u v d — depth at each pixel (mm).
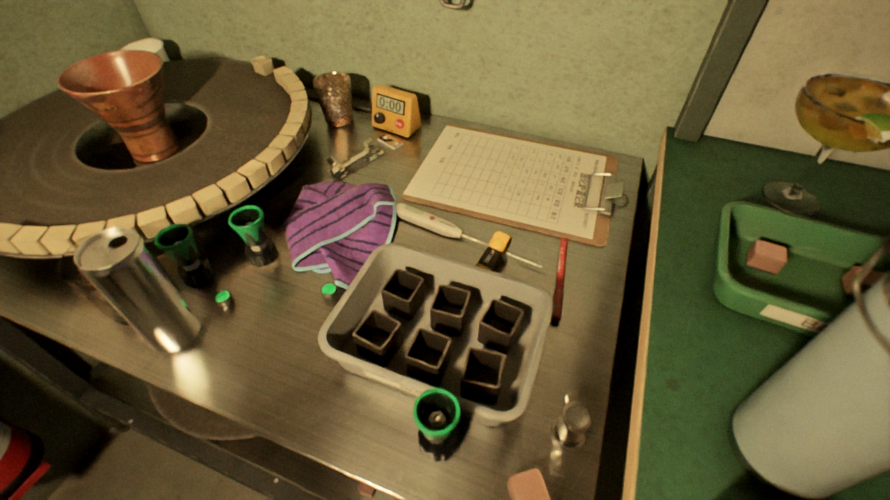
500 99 811
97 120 768
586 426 407
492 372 502
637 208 861
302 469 944
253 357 517
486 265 581
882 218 574
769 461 335
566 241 630
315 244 615
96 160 780
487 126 851
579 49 700
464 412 452
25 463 866
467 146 799
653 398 410
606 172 748
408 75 849
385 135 824
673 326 464
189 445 984
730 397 411
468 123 859
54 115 779
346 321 515
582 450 445
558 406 476
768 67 609
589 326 545
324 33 855
